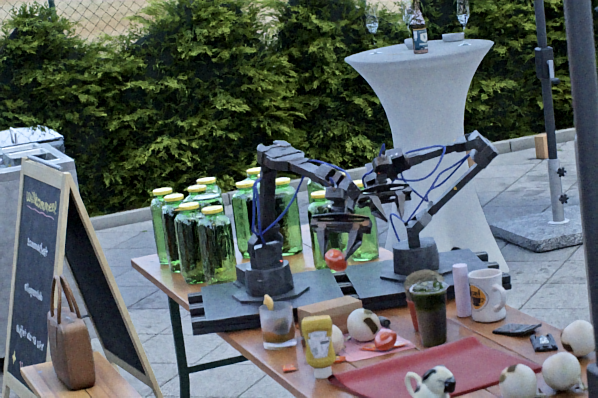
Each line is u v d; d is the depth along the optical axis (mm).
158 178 10173
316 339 3729
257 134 10344
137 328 7327
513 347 3806
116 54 10097
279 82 10520
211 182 5170
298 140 10458
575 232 7843
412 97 7245
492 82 10685
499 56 10894
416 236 4380
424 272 4003
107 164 10134
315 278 4514
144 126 10126
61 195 5429
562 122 11237
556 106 11097
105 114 9870
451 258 4550
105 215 9730
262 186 4291
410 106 7276
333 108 10501
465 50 7160
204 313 4389
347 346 3974
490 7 10695
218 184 10226
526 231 7990
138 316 7539
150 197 10236
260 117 10211
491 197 9216
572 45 2830
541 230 7972
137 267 5183
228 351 6780
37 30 9742
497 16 10876
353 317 3971
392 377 3676
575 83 2844
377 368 3722
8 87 9747
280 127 10355
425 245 4394
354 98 10446
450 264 4446
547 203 8874
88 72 10005
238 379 6374
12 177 6707
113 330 5838
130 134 10137
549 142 8006
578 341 3628
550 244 7793
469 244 7426
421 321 3885
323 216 3927
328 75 10346
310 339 3731
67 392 4882
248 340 4143
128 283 8219
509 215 8693
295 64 10466
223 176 10344
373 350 3904
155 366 6696
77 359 4870
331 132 10507
